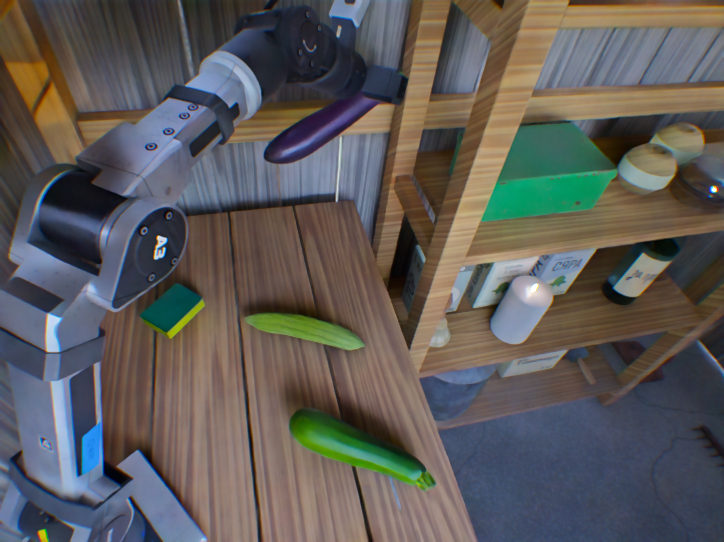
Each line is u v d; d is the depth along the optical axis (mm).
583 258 1099
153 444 590
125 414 612
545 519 1356
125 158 305
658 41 877
